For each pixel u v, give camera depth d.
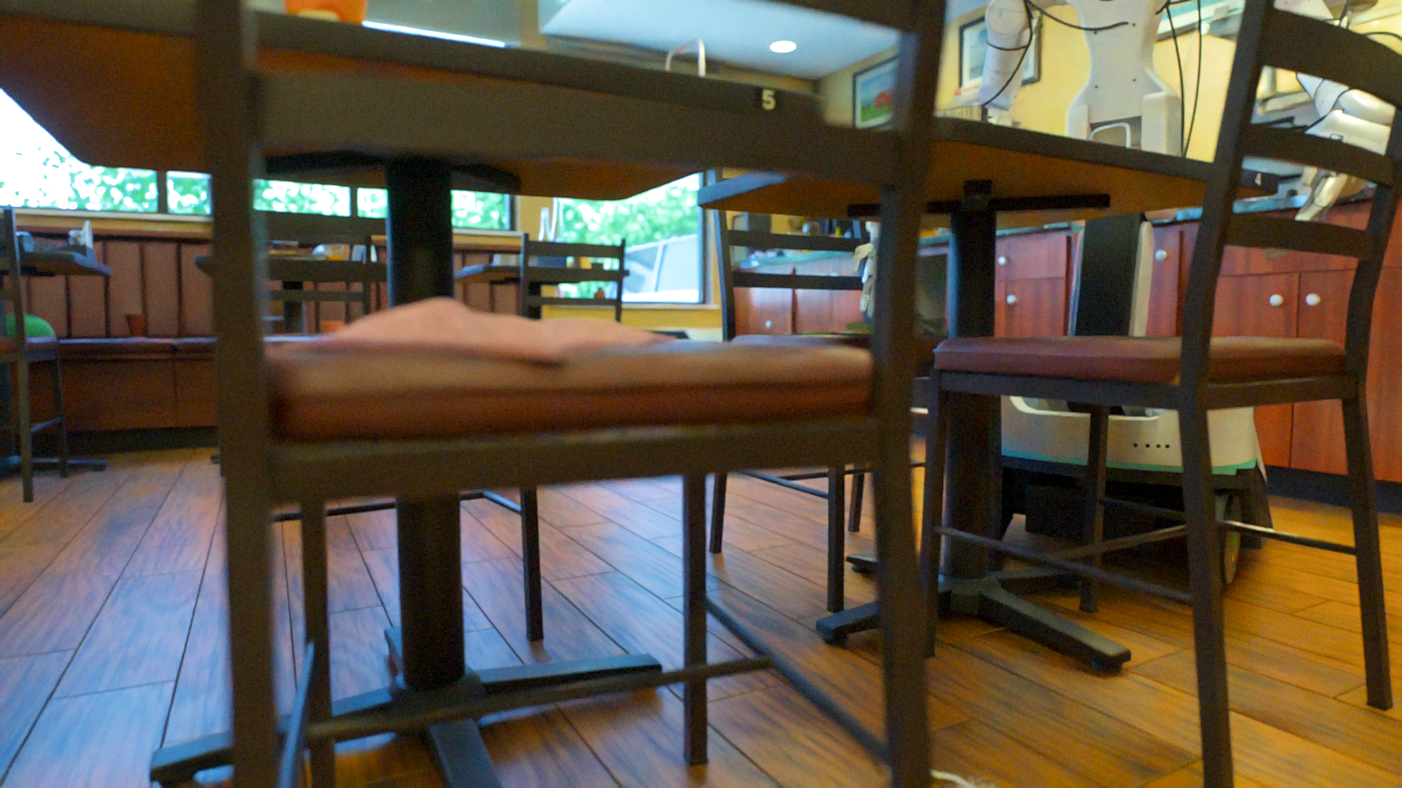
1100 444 1.378
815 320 4.322
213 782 0.880
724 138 0.453
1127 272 1.642
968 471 1.371
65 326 3.433
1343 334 2.142
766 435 0.503
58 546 1.845
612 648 1.268
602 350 0.498
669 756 0.944
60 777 0.883
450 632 0.978
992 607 1.338
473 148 0.407
